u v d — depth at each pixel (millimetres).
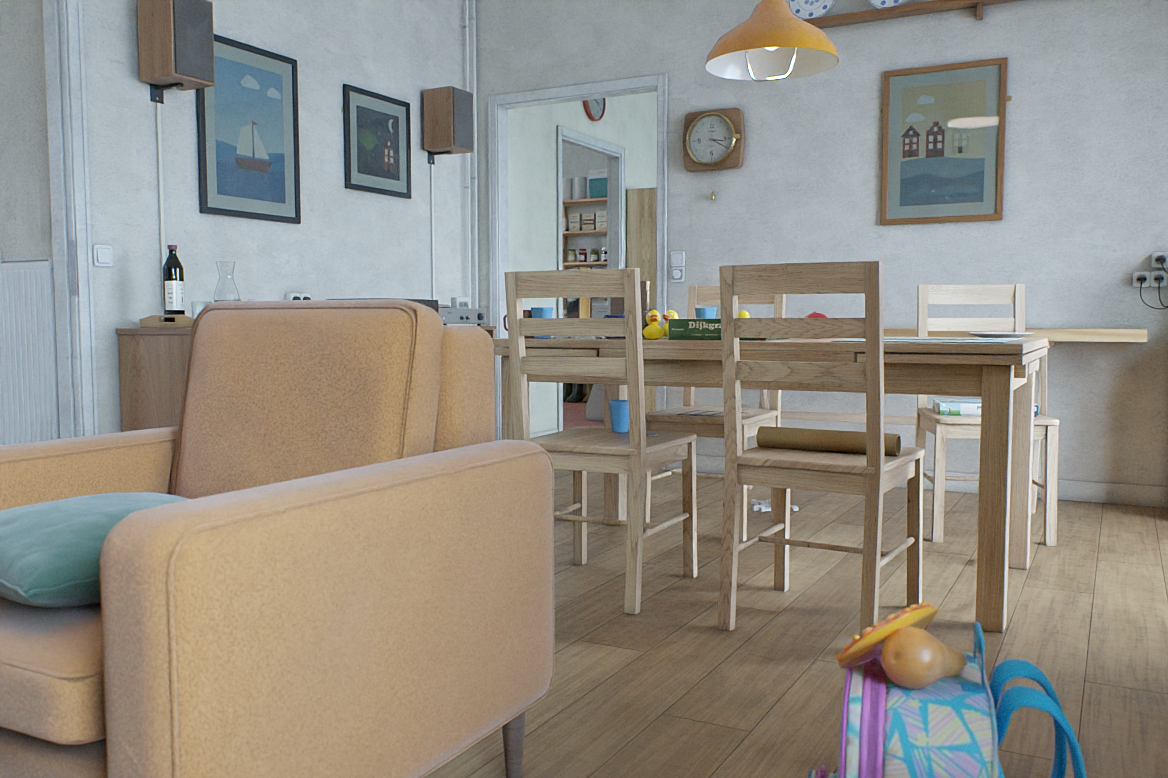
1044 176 4463
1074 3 4364
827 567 3282
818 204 4946
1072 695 2166
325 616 1240
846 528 3894
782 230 5040
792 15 3114
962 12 4579
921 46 4672
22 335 3830
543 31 5610
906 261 4766
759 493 4678
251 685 1142
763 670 2320
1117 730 1982
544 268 6597
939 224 4685
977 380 2600
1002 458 2566
